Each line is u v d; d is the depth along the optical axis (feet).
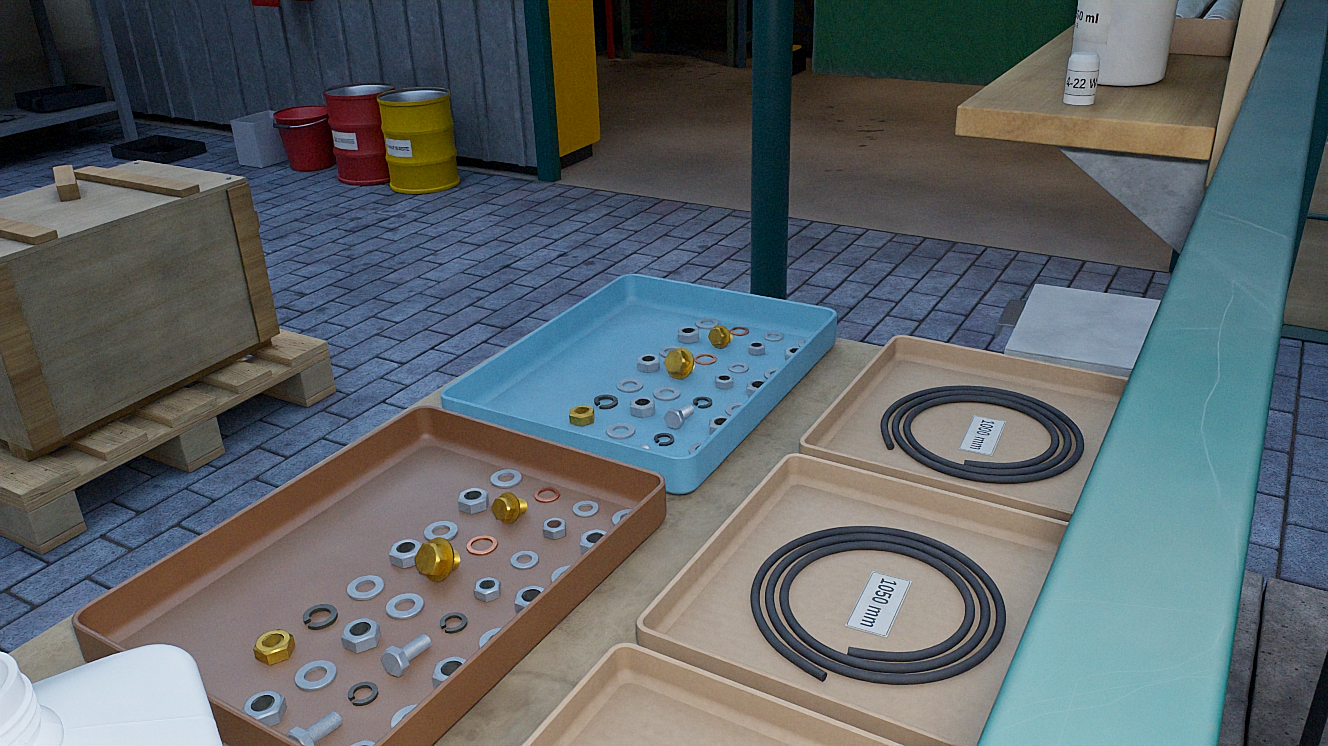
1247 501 0.659
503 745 1.582
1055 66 2.899
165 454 7.908
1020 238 11.855
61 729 0.788
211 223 7.875
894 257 11.460
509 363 2.622
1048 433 2.330
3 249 6.704
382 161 14.525
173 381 7.856
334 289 11.100
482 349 9.644
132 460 8.055
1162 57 2.622
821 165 14.768
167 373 7.797
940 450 2.279
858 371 2.659
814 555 1.933
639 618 1.722
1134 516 0.646
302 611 1.857
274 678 1.707
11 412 6.941
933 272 11.024
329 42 15.572
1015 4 5.399
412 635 1.791
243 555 2.003
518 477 2.220
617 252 11.858
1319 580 6.337
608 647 1.768
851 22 5.865
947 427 2.367
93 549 7.017
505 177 14.731
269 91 16.643
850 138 16.057
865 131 16.414
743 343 2.797
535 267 11.499
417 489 2.202
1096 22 2.609
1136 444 0.722
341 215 13.400
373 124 14.252
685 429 2.395
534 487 2.195
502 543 2.021
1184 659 0.534
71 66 17.925
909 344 2.670
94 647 1.701
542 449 2.211
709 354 2.732
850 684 1.656
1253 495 0.669
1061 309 5.166
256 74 16.639
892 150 15.366
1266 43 2.151
